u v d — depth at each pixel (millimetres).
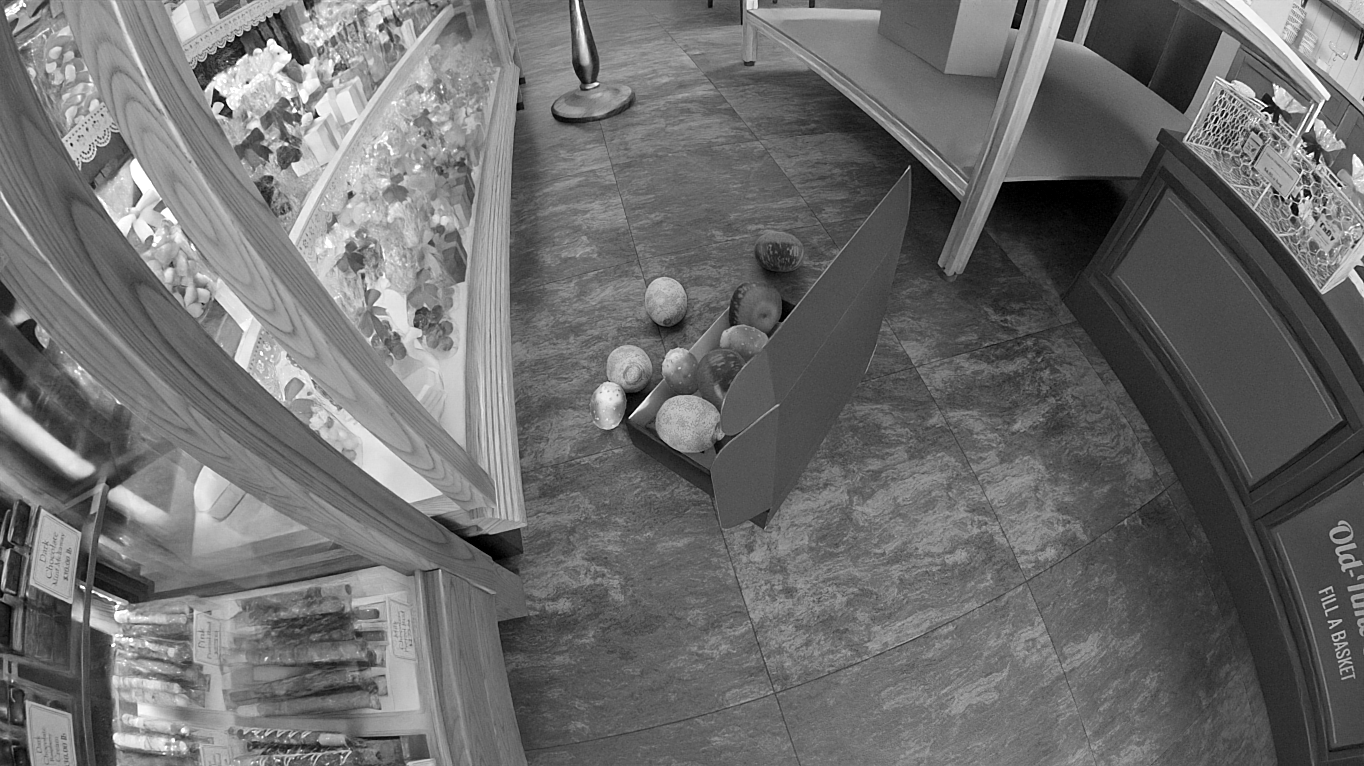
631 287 923
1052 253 1002
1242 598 517
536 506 692
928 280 934
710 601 622
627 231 1015
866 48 1130
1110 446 726
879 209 456
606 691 556
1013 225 1052
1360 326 309
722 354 654
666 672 571
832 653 581
